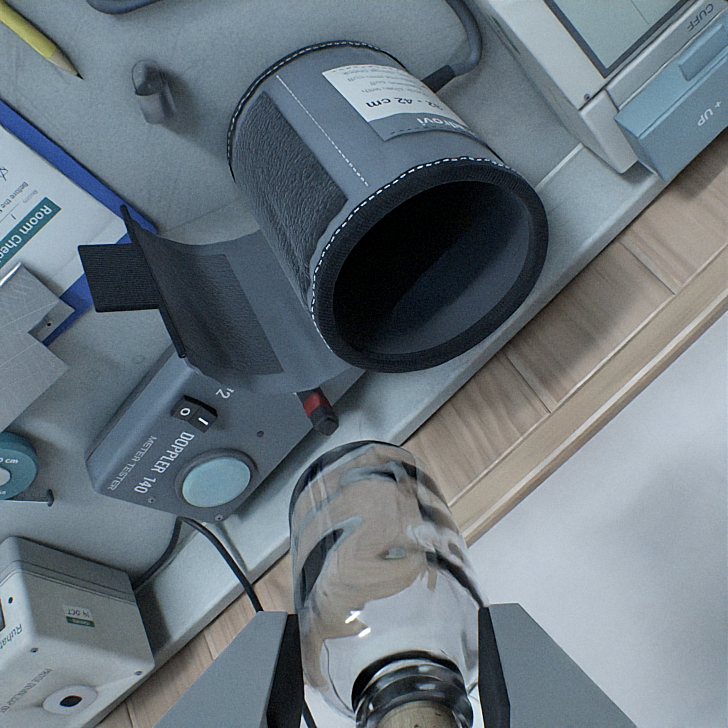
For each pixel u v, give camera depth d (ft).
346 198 1.117
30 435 1.671
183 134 1.390
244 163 1.347
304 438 1.959
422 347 1.325
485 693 0.479
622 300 1.649
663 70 1.435
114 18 1.217
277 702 0.429
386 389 1.858
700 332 1.539
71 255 1.436
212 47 1.311
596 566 1.518
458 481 1.741
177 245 1.475
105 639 1.812
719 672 1.310
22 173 1.300
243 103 1.379
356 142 1.163
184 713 0.411
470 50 1.482
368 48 1.398
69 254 1.433
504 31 1.390
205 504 1.809
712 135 1.467
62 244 1.415
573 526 1.577
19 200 1.329
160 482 1.743
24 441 1.634
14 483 1.668
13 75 1.208
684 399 1.526
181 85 1.332
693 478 1.463
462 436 1.775
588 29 1.350
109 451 1.672
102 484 1.680
